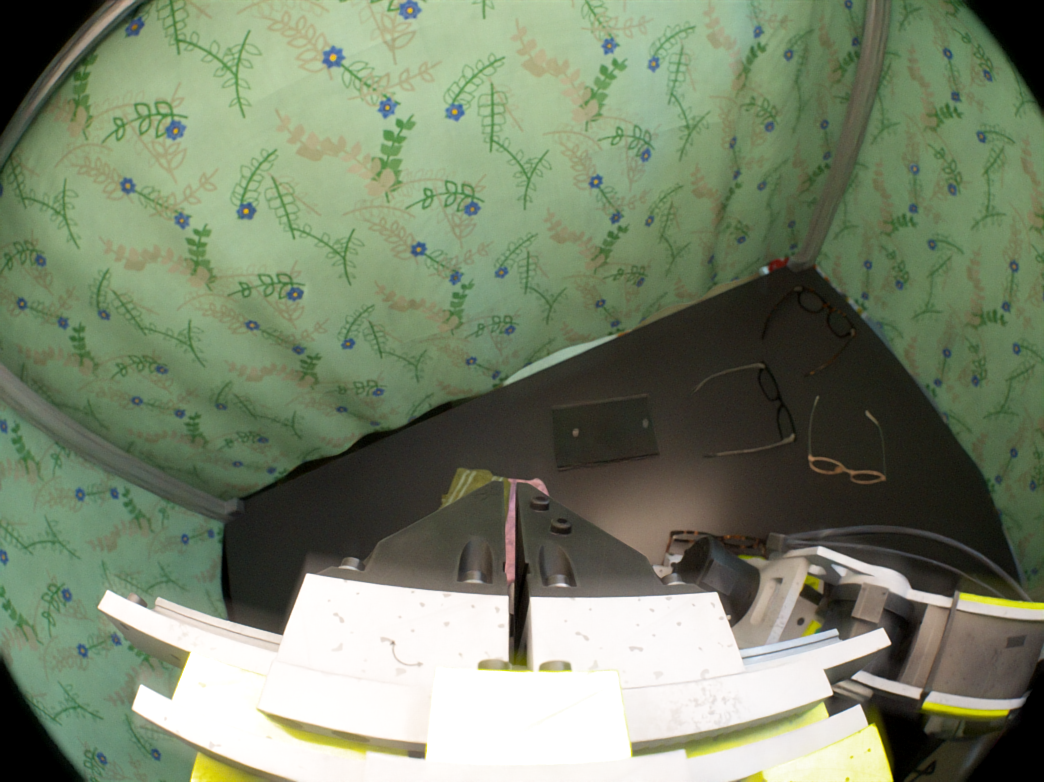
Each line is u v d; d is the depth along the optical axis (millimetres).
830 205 592
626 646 69
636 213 514
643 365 685
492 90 334
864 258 604
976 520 421
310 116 281
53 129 143
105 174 218
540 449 640
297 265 399
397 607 71
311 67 248
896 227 505
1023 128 158
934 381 535
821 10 310
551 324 659
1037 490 309
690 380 656
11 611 146
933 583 404
